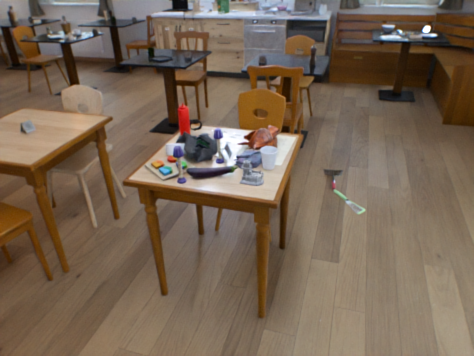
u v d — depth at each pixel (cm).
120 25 576.4
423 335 182.2
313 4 523.0
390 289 207.7
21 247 246.4
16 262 234.1
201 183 164.0
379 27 535.1
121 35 666.0
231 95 509.4
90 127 223.2
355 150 356.7
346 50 519.1
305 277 217.1
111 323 192.8
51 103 498.8
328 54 579.2
